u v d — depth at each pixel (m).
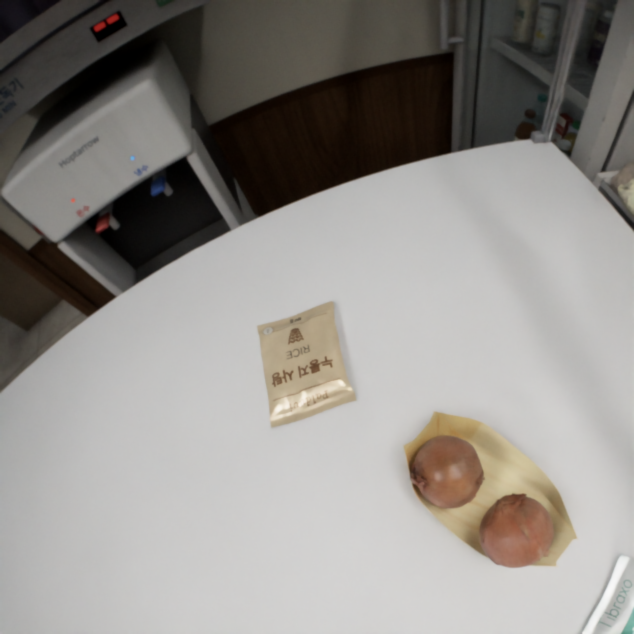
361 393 0.435
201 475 0.418
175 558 0.398
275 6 0.407
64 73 0.210
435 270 0.469
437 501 0.356
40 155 0.267
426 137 0.926
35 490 0.419
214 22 0.384
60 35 0.162
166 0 0.203
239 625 0.381
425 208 0.495
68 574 0.392
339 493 0.411
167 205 0.583
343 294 0.465
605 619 0.366
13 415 0.450
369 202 0.501
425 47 0.629
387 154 0.940
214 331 0.460
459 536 0.383
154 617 0.382
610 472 0.410
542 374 0.435
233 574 0.394
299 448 0.423
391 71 0.672
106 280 0.550
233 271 0.481
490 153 0.525
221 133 0.652
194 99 0.514
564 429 0.421
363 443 0.422
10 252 0.531
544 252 0.475
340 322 0.456
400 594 0.388
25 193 0.293
